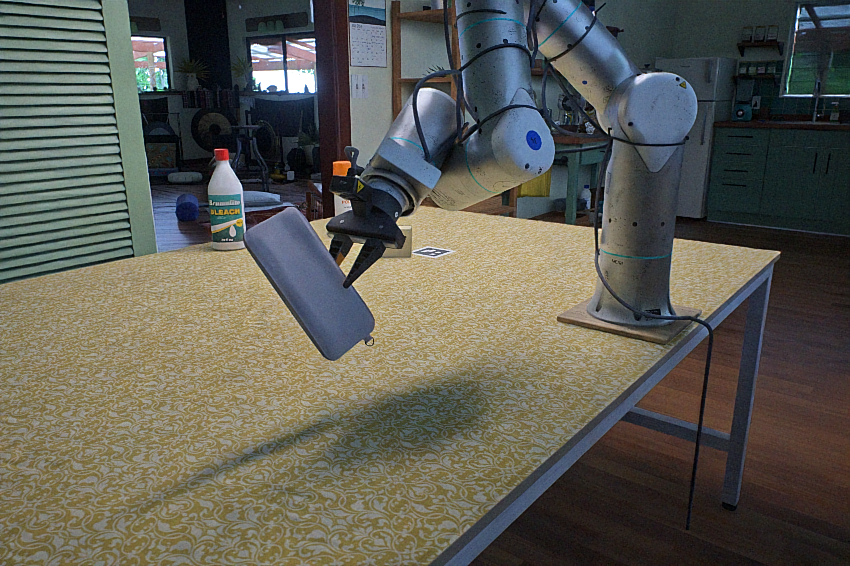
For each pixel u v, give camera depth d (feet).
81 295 4.544
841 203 17.733
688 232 18.602
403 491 2.301
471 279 4.885
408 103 3.373
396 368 3.322
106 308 4.267
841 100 18.844
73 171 5.662
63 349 3.589
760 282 5.366
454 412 2.864
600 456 7.239
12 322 4.015
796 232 18.536
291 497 2.269
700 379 9.153
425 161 3.117
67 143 5.573
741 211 19.355
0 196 5.281
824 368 9.494
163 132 34.148
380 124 11.482
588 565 5.579
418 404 2.939
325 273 2.946
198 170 33.920
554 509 6.327
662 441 7.542
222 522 2.139
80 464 2.477
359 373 3.265
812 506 6.354
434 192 3.499
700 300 4.373
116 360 3.438
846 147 17.388
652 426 6.597
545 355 3.476
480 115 3.160
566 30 3.628
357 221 3.105
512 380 3.178
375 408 2.904
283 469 2.438
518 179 3.134
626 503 6.414
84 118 5.665
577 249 5.792
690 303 4.312
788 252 16.268
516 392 3.052
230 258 5.536
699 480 6.786
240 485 2.340
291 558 1.973
